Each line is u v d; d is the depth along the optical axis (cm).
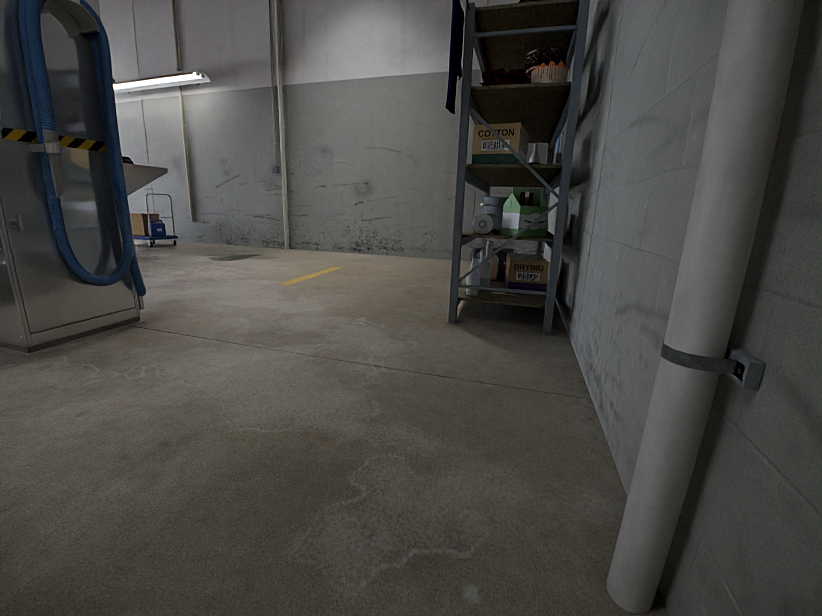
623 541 64.5
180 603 64.1
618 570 65.7
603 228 152.7
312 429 118.5
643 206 103.9
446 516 86.0
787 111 47.1
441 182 511.7
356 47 502.3
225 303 265.5
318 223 581.9
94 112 181.6
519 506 89.4
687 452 55.6
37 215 163.7
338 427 120.1
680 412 54.6
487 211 294.2
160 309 245.6
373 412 129.7
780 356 44.8
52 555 71.2
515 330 224.1
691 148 75.8
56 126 166.6
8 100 148.5
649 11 111.9
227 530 79.9
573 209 247.5
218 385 145.1
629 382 101.0
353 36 500.0
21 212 157.8
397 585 69.3
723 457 54.2
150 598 64.5
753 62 42.9
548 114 250.5
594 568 73.3
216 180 619.7
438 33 468.4
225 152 602.0
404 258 532.5
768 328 47.6
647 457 59.5
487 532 81.8
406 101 500.0
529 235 222.2
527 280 255.3
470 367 169.4
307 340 197.3
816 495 36.8
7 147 150.3
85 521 79.8
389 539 79.4
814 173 41.7
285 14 520.0
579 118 258.2
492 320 243.3
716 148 47.3
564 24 205.1
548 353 188.7
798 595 37.1
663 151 91.9
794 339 42.7
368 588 68.6
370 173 538.4
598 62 198.5
